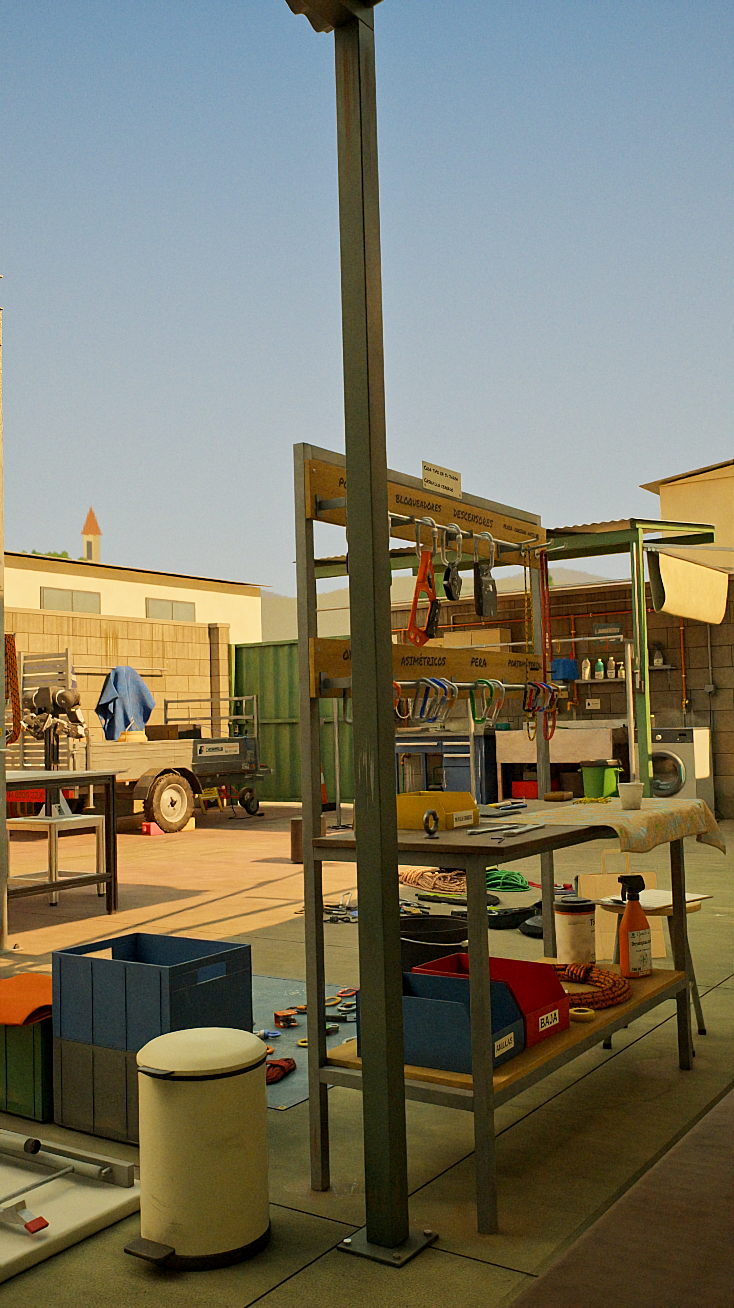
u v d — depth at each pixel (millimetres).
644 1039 3441
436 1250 2110
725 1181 206
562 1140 2640
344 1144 2652
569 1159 2526
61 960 2822
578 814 2808
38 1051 2852
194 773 11107
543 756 3409
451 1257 2081
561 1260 178
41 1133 2779
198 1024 2695
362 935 2160
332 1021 3734
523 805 3087
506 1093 2248
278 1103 2946
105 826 6057
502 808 3007
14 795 10297
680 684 10731
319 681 2455
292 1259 2090
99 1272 2060
